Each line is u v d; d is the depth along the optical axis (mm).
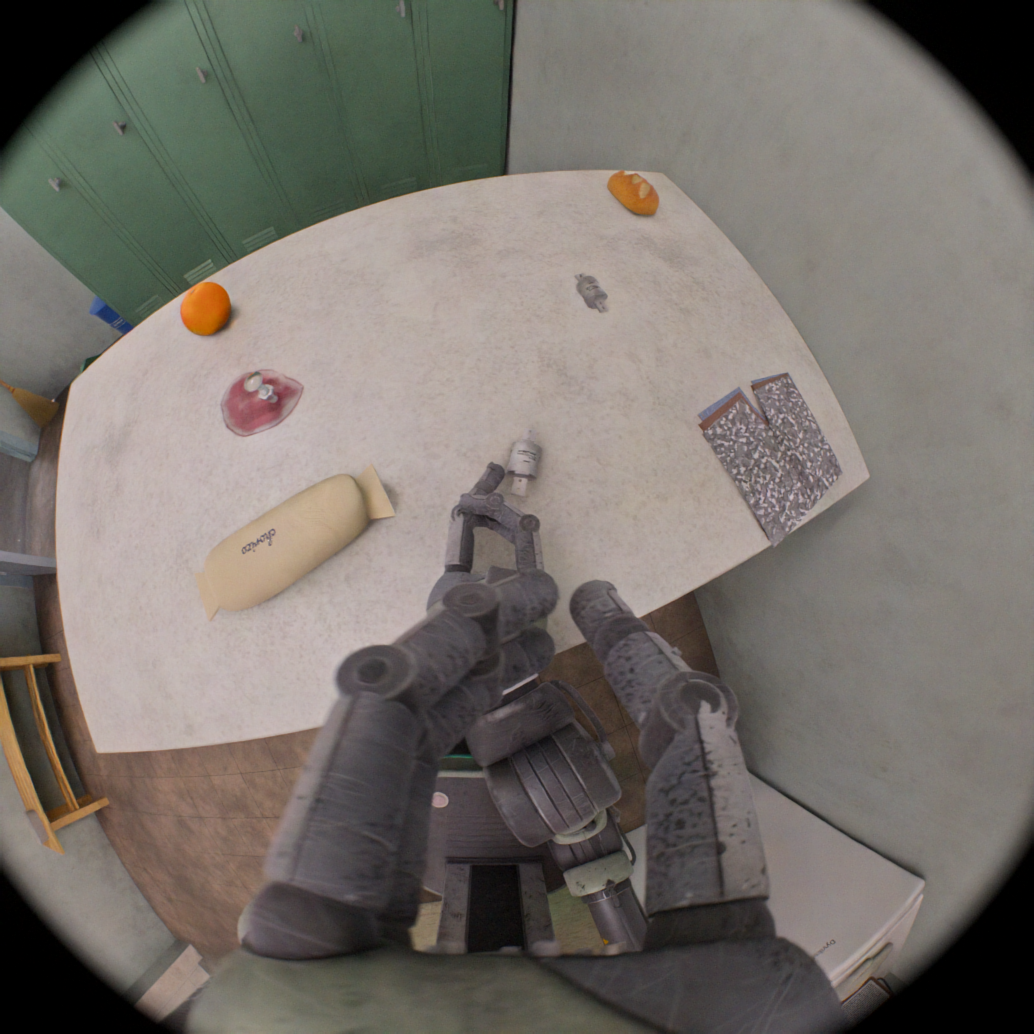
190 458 332
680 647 1040
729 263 432
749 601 796
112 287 689
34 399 882
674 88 327
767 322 410
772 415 366
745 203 386
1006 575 163
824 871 353
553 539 334
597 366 373
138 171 407
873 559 408
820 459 360
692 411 369
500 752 196
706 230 448
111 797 717
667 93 347
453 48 512
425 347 368
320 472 336
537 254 405
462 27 440
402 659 70
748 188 362
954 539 249
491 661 101
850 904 225
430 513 333
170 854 703
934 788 223
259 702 286
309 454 339
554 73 527
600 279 401
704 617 1047
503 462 346
